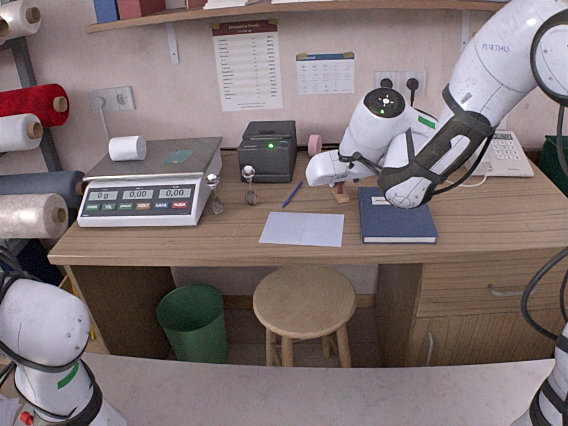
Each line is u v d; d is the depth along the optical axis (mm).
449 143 563
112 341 1128
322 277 1226
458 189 1030
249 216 982
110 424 639
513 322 930
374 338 1575
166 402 754
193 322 1575
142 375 812
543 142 1304
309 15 1153
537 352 990
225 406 744
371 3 904
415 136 695
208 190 1047
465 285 873
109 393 772
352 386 767
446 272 856
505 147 1128
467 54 511
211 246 886
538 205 938
